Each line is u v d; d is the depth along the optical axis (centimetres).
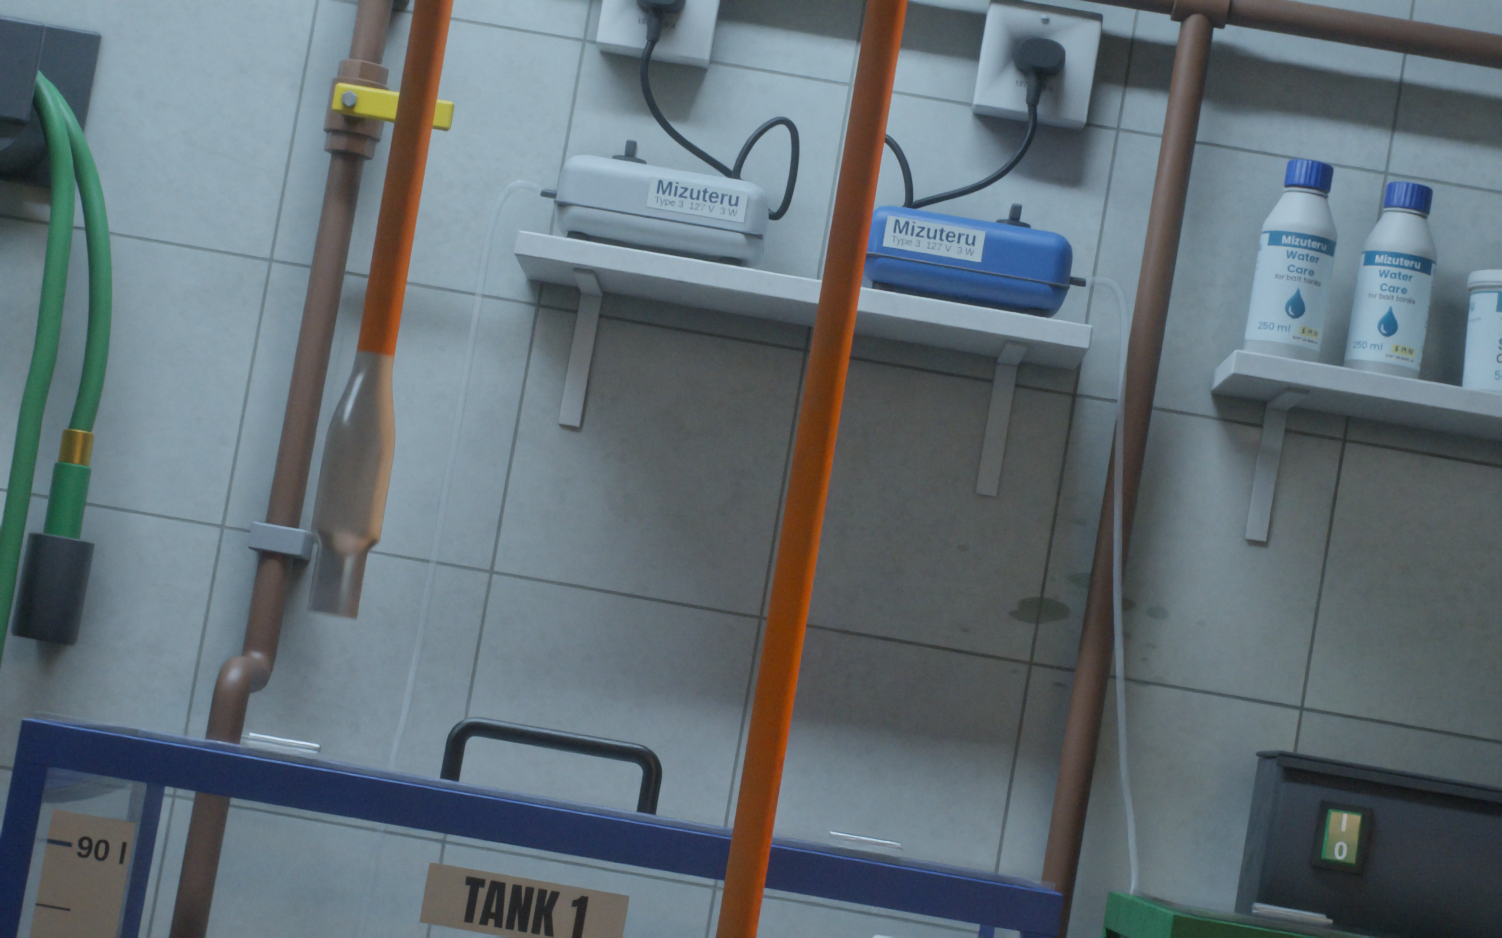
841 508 290.7
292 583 290.6
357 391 68.5
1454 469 290.5
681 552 290.6
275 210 292.9
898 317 278.1
